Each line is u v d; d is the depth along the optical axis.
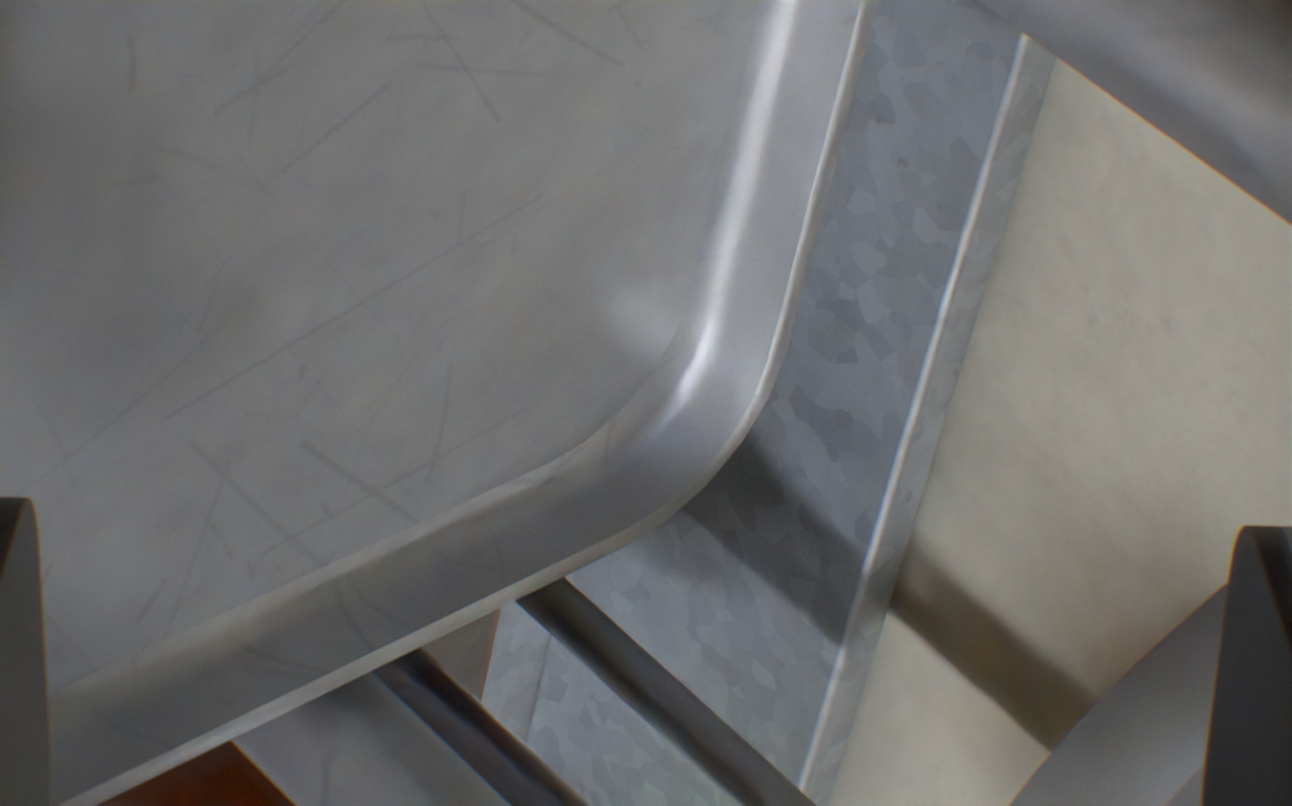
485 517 0.587
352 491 0.557
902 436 0.785
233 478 0.533
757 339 0.594
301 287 0.517
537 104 0.531
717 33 0.553
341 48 0.490
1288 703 0.169
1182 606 0.762
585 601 0.816
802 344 0.800
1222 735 0.186
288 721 0.564
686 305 0.595
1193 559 0.755
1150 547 0.764
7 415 0.487
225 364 0.515
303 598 0.563
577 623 0.811
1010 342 0.774
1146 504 0.760
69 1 0.447
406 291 0.536
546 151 0.540
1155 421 0.750
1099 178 0.738
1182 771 0.380
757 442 0.824
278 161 0.495
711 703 0.871
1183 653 0.387
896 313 0.773
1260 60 0.370
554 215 0.551
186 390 0.512
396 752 0.558
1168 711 0.383
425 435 0.563
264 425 0.530
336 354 0.533
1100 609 0.782
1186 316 0.733
